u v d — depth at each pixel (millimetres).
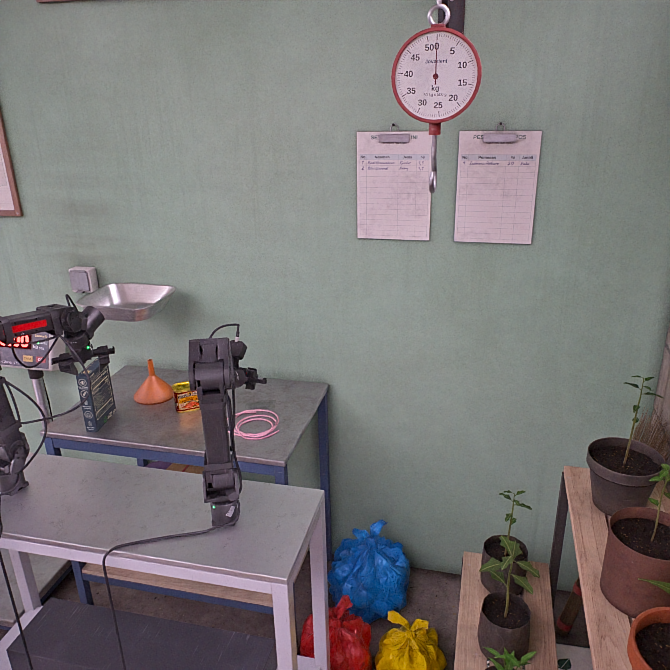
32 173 2204
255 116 1938
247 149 1983
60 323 1645
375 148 1882
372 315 2091
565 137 1751
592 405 2021
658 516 1225
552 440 2099
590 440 2067
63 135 2121
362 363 2165
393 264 2008
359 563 2165
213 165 2031
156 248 2195
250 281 2154
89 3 1934
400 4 1728
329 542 2445
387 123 1852
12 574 2312
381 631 2160
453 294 1997
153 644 1743
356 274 2051
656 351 1908
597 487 1519
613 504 1501
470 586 1780
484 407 2115
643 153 1719
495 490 2224
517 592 1722
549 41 1674
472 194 1863
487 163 1821
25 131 2150
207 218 2105
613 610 1258
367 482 2344
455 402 2134
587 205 1803
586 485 1639
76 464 1726
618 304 1884
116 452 1926
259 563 1356
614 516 1293
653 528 1285
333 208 1987
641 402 1978
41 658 1715
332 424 2287
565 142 1755
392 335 2100
